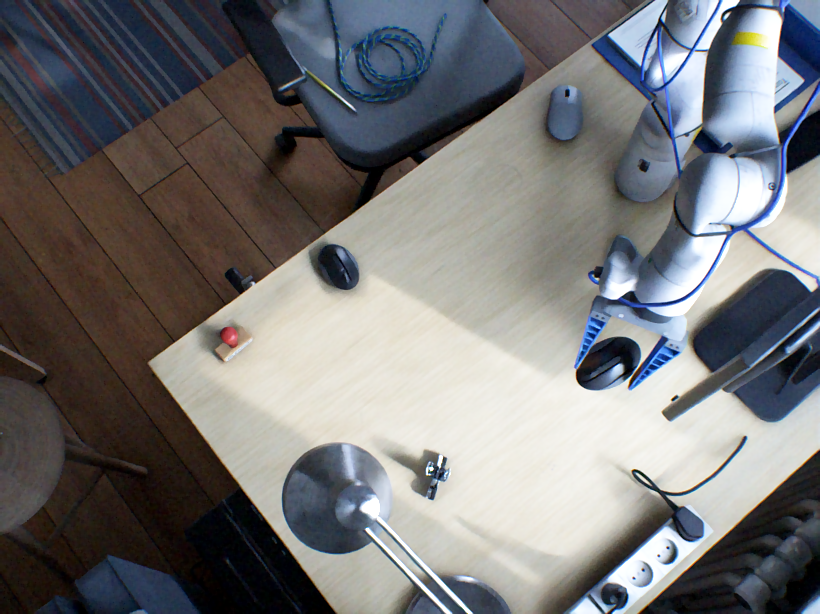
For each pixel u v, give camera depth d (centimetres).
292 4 207.6
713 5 112.0
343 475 107.9
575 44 262.9
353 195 247.5
